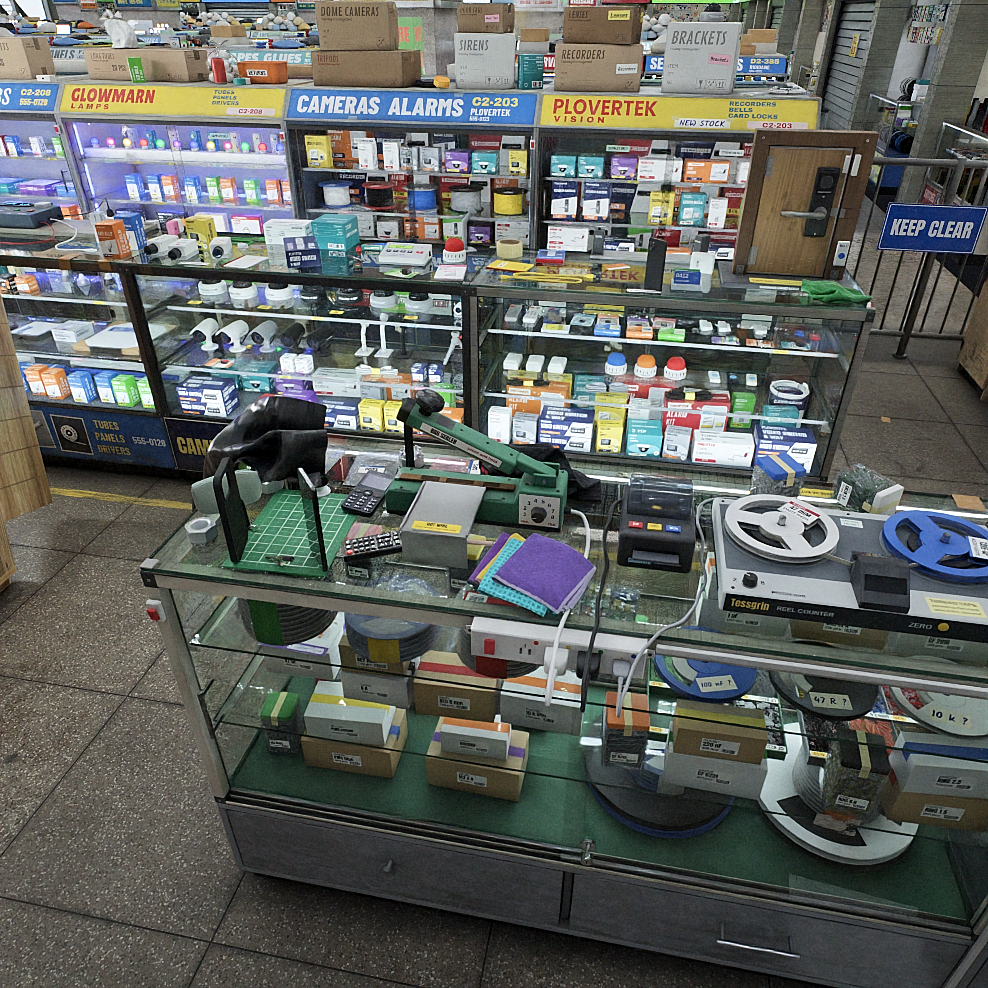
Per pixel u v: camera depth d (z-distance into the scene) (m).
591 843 1.398
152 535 2.910
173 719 2.154
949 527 1.251
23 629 2.465
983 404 3.922
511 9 3.658
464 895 1.582
